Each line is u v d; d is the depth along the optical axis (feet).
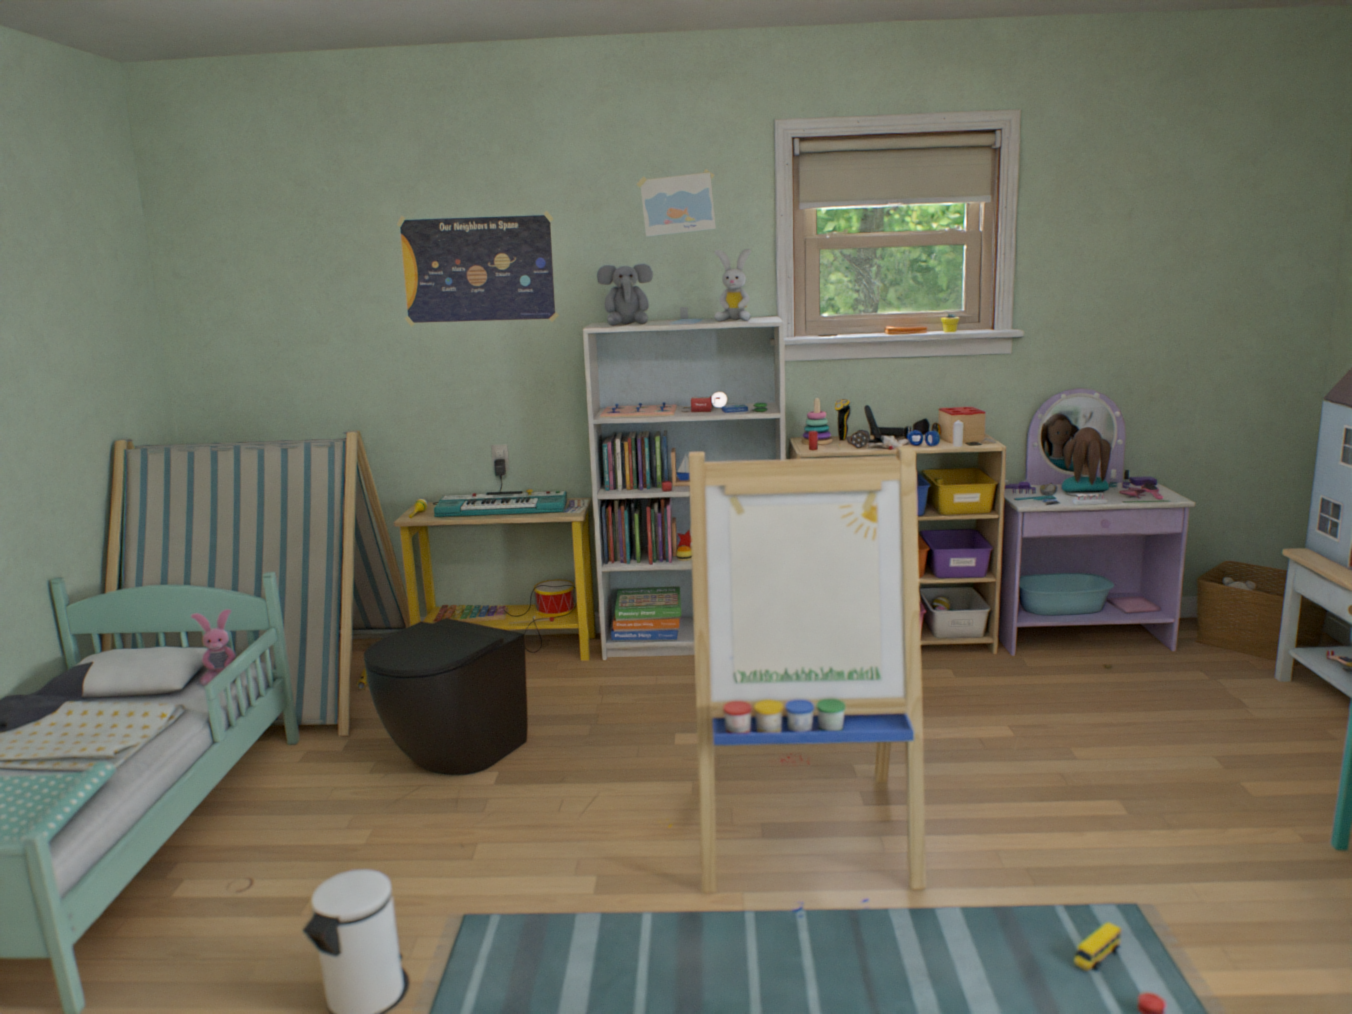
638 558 13.591
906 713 8.608
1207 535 14.165
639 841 9.533
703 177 13.178
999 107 12.855
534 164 13.214
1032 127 12.901
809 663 8.641
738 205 13.262
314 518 12.337
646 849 9.400
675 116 13.011
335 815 10.178
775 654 8.651
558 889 8.855
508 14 11.476
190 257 13.654
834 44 12.733
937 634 13.523
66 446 11.761
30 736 9.609
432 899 8.780
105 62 12.711
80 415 12.046
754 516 8.636
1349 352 13.029
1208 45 12.586
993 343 13.548
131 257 13.223
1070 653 13.387
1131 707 11.790
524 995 7.566
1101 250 13.252
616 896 8.728
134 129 13.257
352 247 13.554
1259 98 12.720
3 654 10.587
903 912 8.335
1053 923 8.113
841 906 8.472
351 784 10.774
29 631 11.013
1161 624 13.605
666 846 9.435
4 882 7.250
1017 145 12.907
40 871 7.200
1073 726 11.398
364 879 7.540
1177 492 14.026
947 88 12.819
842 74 12.819
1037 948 7.835
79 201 12.120
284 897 8.877
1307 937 7.821
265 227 13.523
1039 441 13.750
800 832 9.571
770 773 10.668
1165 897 8.388
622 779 10.668
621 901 8.657
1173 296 13.368
